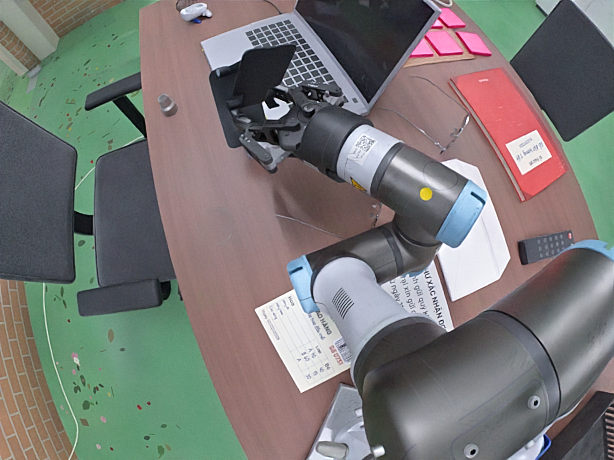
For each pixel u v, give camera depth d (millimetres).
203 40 537
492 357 87
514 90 489
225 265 430
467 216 203
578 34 498
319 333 406
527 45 724
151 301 496
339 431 355
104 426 1000
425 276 420
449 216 210
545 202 446
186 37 543
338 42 455
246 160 467
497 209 444
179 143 478
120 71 1446
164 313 1135
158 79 515
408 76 506
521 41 1523
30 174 500
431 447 71
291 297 418
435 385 88
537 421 67
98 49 1522
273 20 525
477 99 478
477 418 72
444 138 474
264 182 458
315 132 269
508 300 113
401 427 79
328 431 357
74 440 964
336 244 305
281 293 420
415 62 513
